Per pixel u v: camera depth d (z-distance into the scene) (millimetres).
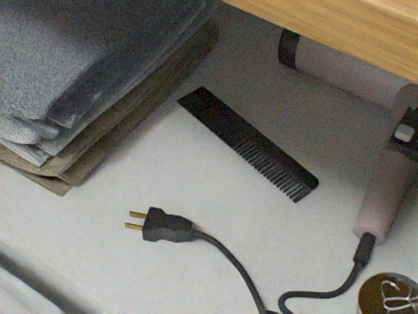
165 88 697
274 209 611
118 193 622
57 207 611
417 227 599
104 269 569
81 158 628
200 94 703
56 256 577
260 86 718
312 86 718
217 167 644
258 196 621
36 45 565
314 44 685
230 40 767
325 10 193
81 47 568
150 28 621
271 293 555
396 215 608
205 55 745
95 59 563
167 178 634
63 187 618
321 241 589
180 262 574
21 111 538
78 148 604
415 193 624
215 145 662
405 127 595
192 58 729
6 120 578
